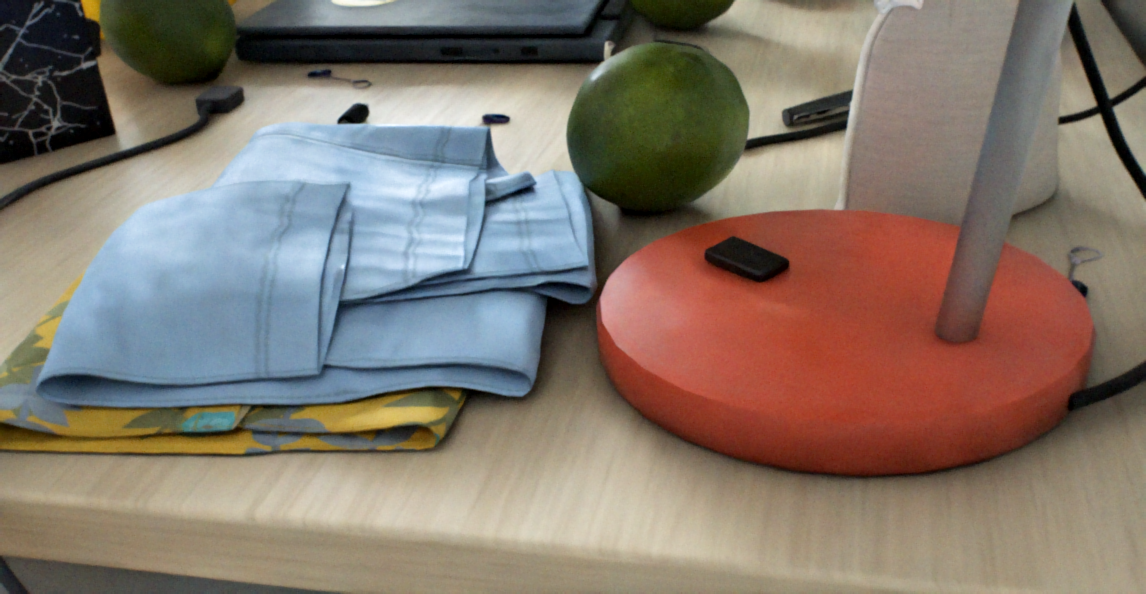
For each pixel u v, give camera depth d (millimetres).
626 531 315
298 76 710
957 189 455
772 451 331
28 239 511
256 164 478
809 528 312
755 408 329
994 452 330
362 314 399
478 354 372
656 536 312
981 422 323
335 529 324
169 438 363
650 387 350
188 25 672
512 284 408
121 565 350
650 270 406
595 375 386
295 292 397
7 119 591
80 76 607
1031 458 334
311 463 350
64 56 598
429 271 406
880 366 343
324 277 406
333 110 648
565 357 398
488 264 414
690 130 455
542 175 509
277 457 354
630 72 461
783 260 400
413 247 425
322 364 379
